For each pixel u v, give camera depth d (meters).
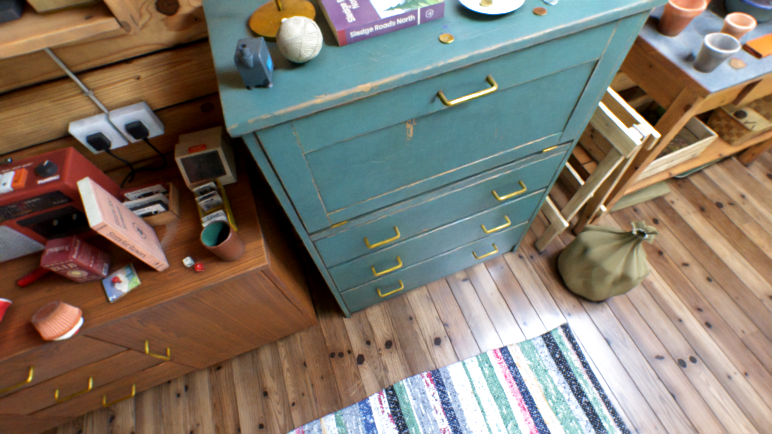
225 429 1.330
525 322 1.465
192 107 0.950
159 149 1.015
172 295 0.819
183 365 1.193
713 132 1.443
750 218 1.643
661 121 1.140
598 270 1.302
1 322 0.809
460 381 1.363
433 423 1.298
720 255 1.562
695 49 1.054
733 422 1.255
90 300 0.824
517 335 1.441
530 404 1.312
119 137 0.908
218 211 0.864
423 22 0.653
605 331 1.430
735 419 1.259
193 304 0.897
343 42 0.627
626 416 1.281
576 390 1.326
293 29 0.562
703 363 1.353
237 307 0.998
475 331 1.458
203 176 0.936
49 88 0.793
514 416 1.296
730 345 1.379
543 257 1.603
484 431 1.277
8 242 0.828
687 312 1.450
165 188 0.920
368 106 0.624
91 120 0.863
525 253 1.617
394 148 0.746
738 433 1.238
